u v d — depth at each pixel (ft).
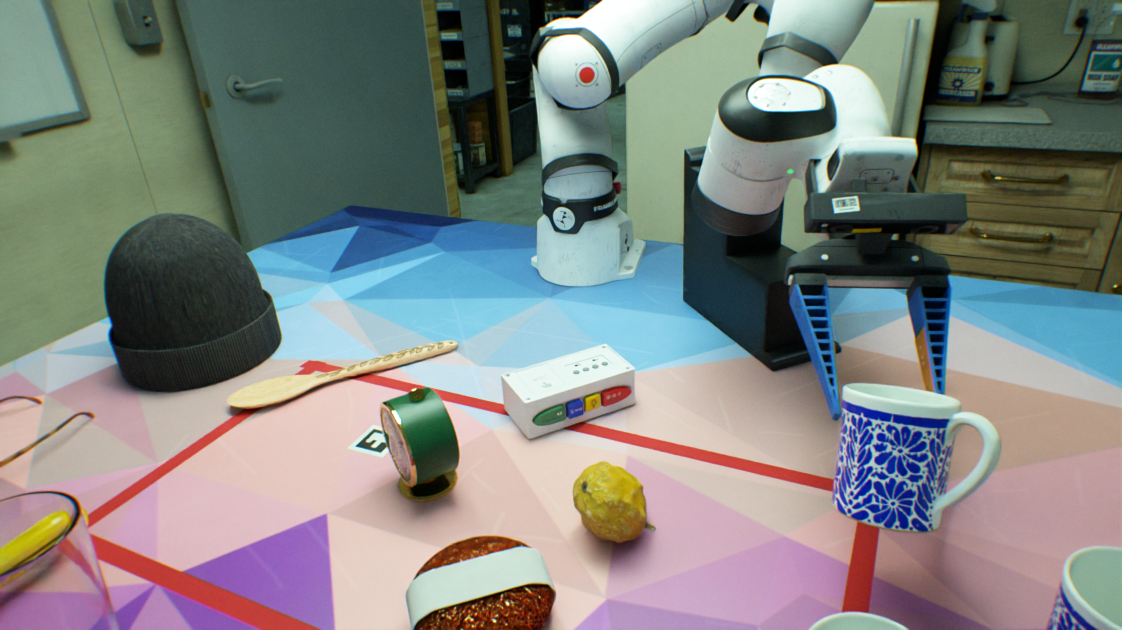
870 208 1.966
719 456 2.510
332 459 2.594
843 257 2.127
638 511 2.080
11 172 5.435
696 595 1.982
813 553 2.098
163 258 2.903
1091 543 2.085
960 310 3.392
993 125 5.508
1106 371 2.877
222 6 6.314
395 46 8.480
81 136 5.868
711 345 3.203
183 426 2.822
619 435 2.644
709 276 3.299
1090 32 6.539
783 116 2.237
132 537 2.283
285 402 2.944
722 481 2.395
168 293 2.914
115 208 6.218
